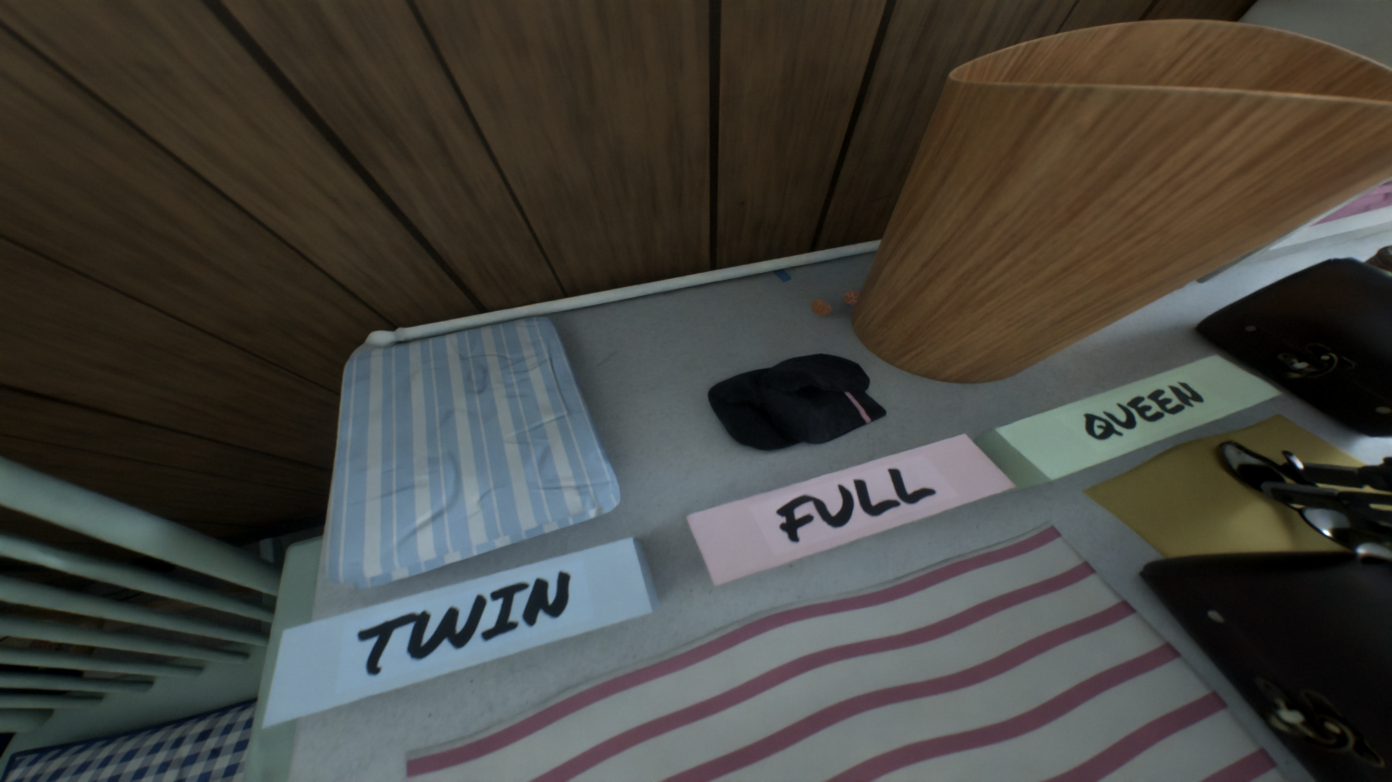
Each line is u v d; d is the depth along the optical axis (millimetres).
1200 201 209
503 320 491
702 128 391
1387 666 207
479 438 363
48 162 280
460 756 257
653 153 399
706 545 289
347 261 409
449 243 423
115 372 447
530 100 329
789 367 396
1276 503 358
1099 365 460
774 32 336
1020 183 241
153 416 523
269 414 585
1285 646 238
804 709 271
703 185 449
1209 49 297
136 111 270
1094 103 195
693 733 263
